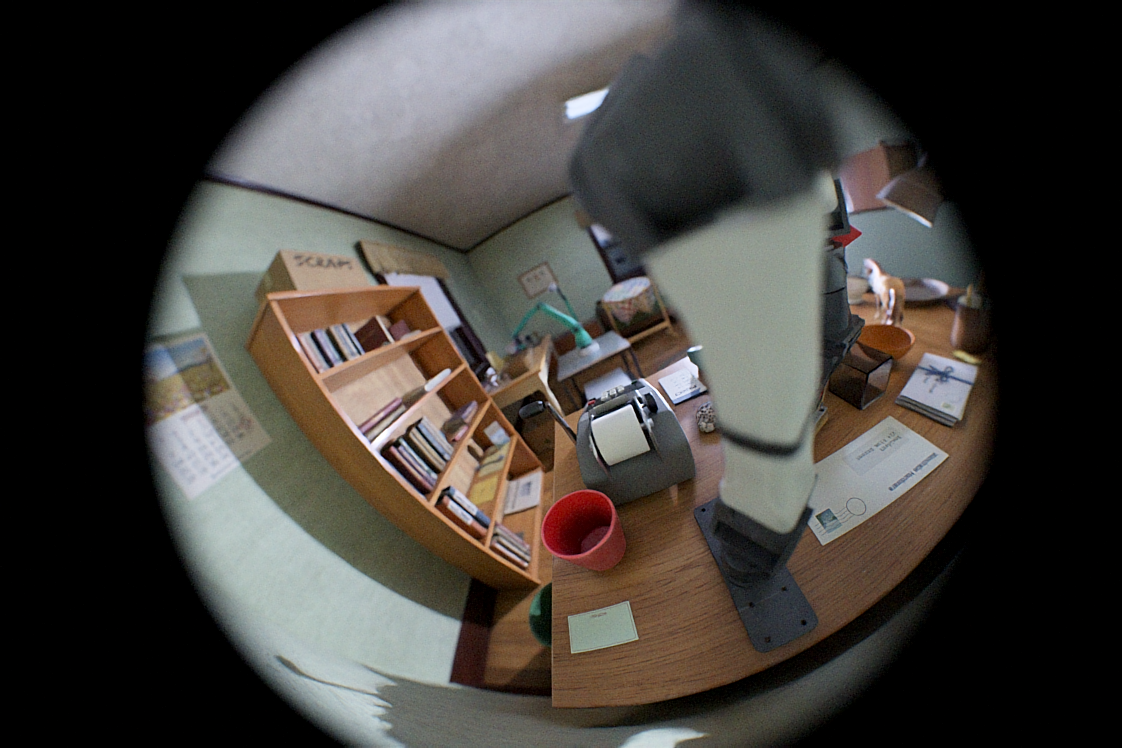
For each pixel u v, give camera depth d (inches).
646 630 6.92
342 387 29.12
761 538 5.05
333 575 15.67
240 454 11.69
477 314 106.40
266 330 14.42
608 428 10.88
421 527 27.55
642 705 6.72
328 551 16.88
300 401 18.37
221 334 11.67
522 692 15.15
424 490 28.73
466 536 28.62
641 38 21.41
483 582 36.04
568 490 17.78
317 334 20.60
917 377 6.21
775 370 2.58
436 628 22.56
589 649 6.95
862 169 10.40
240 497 10.16
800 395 2.54
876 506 4.99
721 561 7.62
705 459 13.79
